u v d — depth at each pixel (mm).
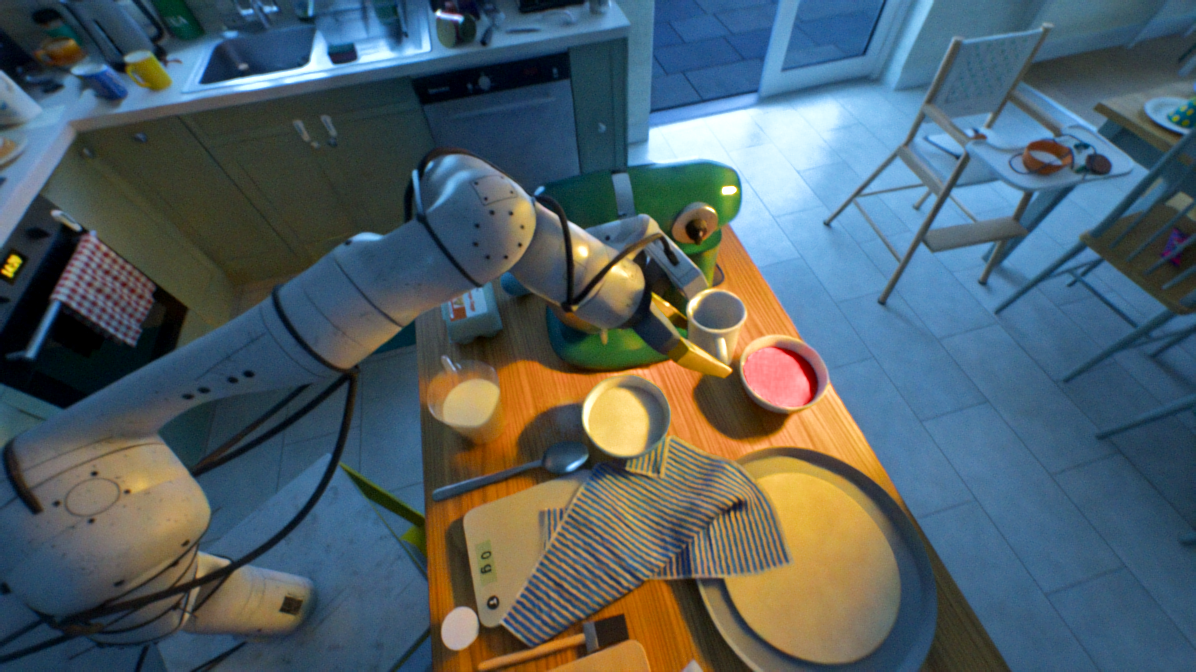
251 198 1895
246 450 349
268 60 1878
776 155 2697
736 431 804
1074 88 2956
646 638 640
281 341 289
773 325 926
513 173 2114
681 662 623
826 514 710
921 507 1573
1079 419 1724
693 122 2923
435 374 895
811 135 2793
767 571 668
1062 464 1634
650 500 742
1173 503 1547
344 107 1723
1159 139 1464
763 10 3785
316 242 2140
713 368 529
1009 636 1361
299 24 1835
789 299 2099
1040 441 1684
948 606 646
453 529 732
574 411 838
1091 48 3198
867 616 633
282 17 1886
